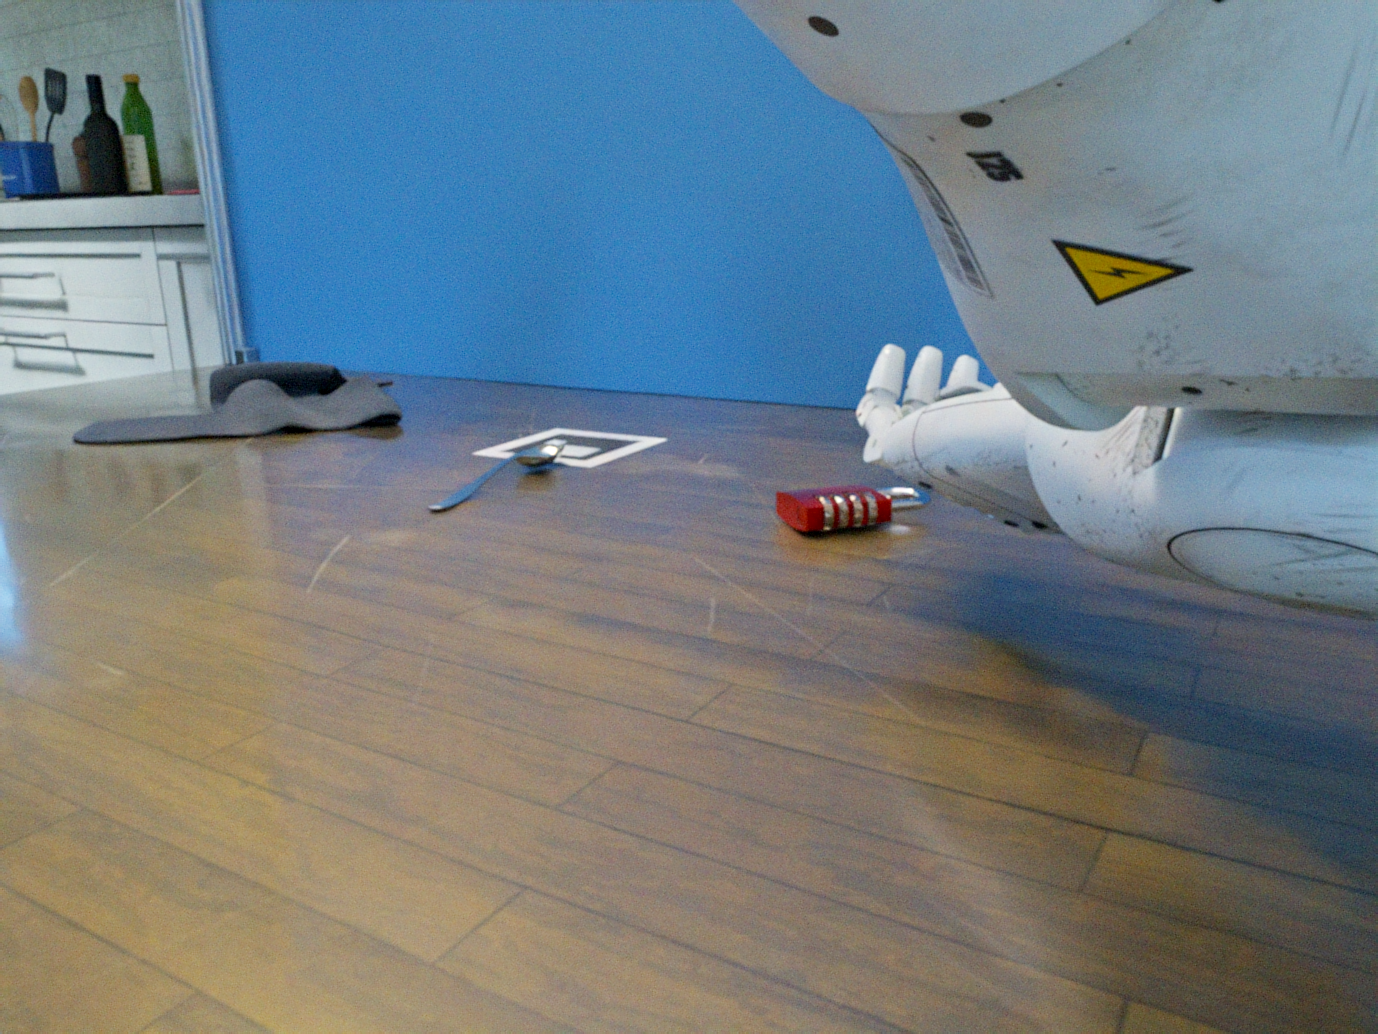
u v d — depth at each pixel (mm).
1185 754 306
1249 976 217
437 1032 206
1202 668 364
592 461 697
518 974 221
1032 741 316
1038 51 116
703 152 884
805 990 215
